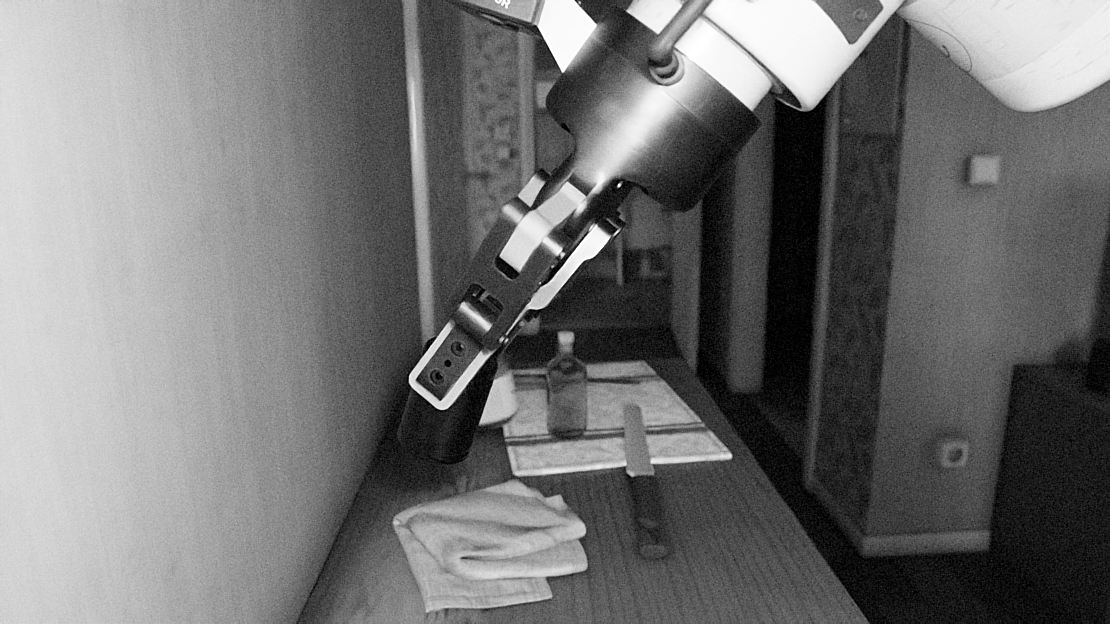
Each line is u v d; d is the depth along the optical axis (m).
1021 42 0.324
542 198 0.267
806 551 0.513
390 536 0.543
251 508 0.385
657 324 4.268
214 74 0.351
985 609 1.665
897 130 1.672
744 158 2.886
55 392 0.226
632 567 0.500
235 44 0.377
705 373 3.387
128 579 0.264
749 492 0.601
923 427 1.819
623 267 5.513
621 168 0.262
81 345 0.241
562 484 0.622
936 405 1.806
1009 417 1.805
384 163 0.770
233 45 0.374
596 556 0.514
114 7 0.263
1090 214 1.704
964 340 1.768
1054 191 1.688
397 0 0.866
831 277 2.076
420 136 0.946
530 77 3.771
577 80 0.269
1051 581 1.652
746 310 3.030
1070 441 1.589
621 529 0.549
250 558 0.381
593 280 5.580
